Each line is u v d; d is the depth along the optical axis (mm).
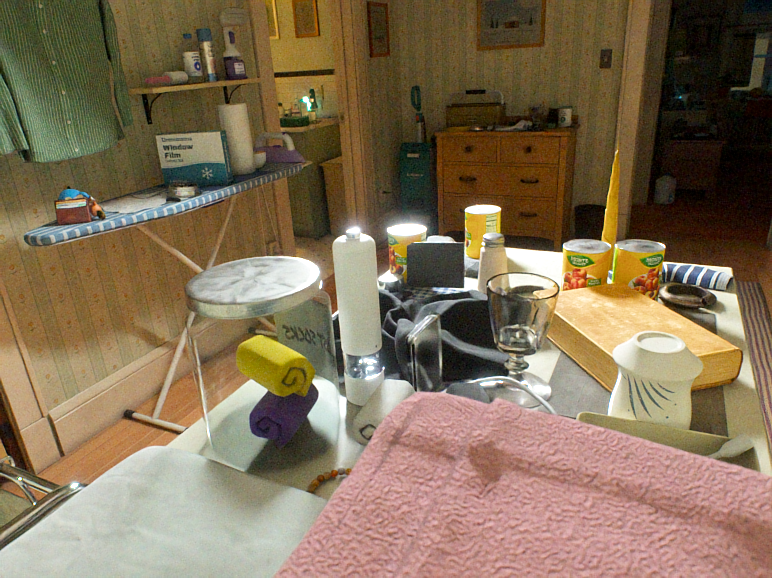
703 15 6432
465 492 224
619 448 240
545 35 3747
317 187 4352
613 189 1060
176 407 2356
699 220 4325
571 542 194
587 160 3919
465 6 3899
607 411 690
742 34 6278
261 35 2793
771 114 6258
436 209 4222
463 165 3885
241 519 504
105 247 2168
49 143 1679
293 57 4621
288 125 4155
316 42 4484
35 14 1606
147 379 2406
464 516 212
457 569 192
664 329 767
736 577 184
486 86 4034
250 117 2821
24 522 610
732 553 191
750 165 6020
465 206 3989
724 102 6632
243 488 542
